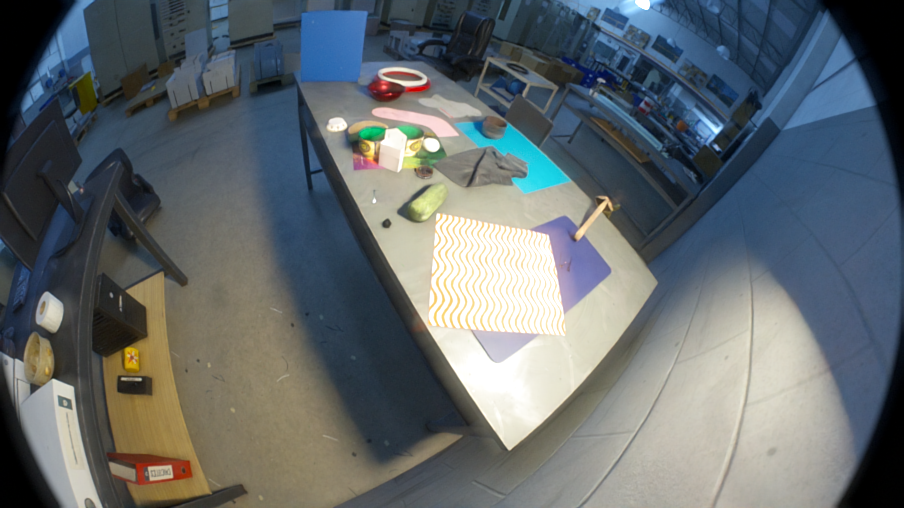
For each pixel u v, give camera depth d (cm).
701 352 36.4
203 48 266.8
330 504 80.1
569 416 61.2
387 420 109.6
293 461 86.4
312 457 90.4
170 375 70.3
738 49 564.8
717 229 93.6
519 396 47.6
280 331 117.2
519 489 40.1
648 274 79.4
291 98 234.1
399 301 74.1
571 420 57.8
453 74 222.1
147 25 135.2
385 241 59.3
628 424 37.2
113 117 156.4
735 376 22.4
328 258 146.4
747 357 22.5
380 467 96.5
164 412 60.6
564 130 346.5
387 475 95.1
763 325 23.2
